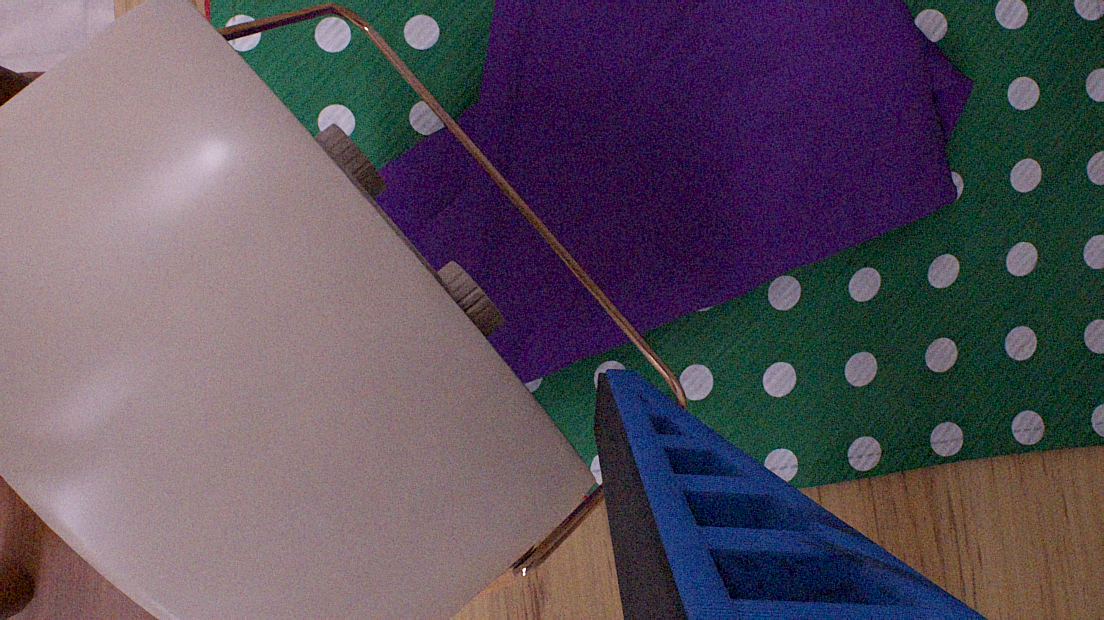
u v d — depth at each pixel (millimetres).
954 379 269
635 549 70
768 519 73
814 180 255
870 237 259
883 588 60
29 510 525
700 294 252
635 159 258
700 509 73
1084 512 274
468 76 260
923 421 268
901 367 268
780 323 266
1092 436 273
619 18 254
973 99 274
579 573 260
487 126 252
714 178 259
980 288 272
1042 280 273
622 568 77
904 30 253
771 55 259
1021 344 272
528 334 246
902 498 269
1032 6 276
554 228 255
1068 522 274
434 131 259
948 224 272
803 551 63
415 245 252
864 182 253
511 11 255
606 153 258
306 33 255
